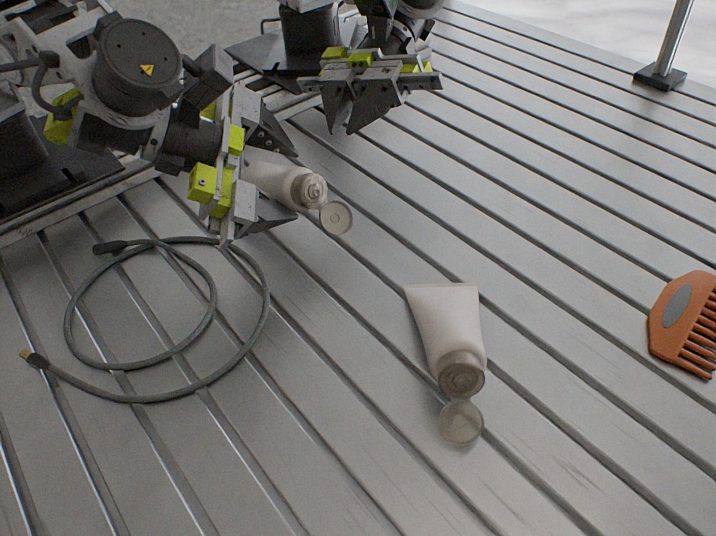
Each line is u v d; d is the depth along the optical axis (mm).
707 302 521
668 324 503
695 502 397
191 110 480
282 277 591
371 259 602
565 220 633
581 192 663
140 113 436
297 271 596
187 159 502
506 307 542
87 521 416
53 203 668
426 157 734
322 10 816
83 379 512
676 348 485
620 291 548
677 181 669
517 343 510
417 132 780
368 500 428
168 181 733
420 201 668
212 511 417
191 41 3054
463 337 439
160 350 531
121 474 442
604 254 585
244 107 556
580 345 504
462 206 657
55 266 645
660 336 495
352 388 501
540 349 504
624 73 869
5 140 642
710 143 719
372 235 630
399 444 447
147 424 487
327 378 496
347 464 438
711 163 687
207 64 454
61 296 592
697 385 466
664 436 441
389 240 622
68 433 472
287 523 408
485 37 1003
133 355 529
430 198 671
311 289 576
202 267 601
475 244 612
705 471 423
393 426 467
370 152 751
